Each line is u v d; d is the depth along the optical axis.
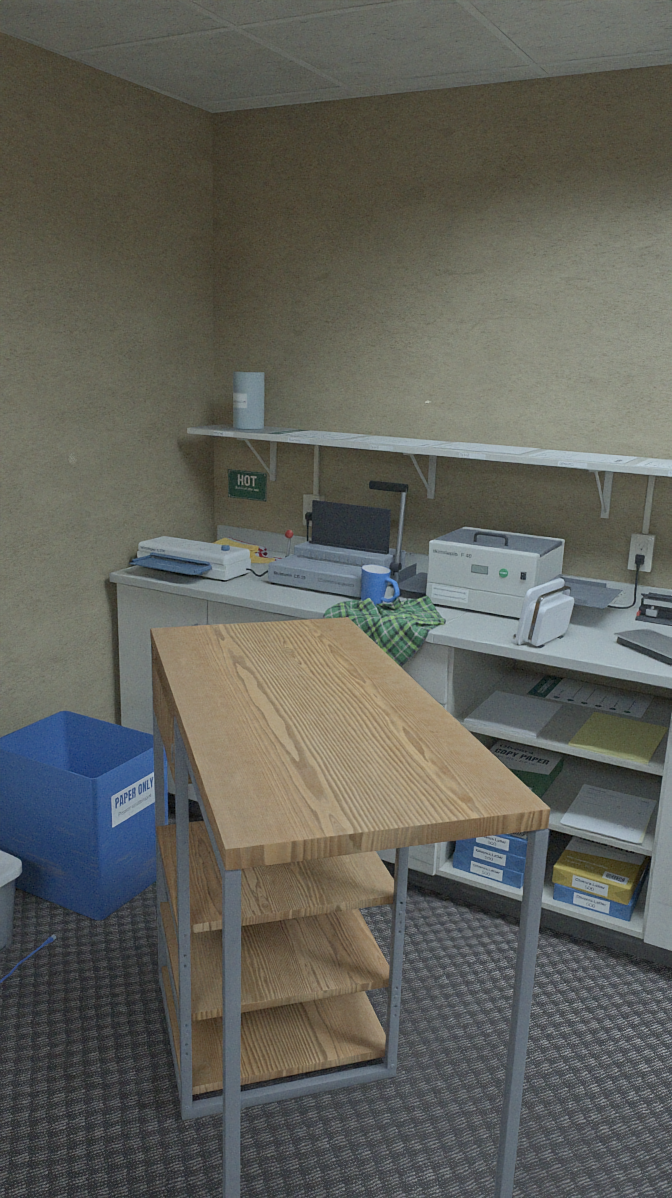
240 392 3.259
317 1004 2.308
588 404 2.893
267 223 3.292
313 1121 2.040
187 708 1.741
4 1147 1.950
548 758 2.928
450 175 2.944
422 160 2.976
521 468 3.041
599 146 2.716
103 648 3.234
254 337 3.420
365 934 2.278
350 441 3.031
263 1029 2.218
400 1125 2.037
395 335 3.152
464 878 2.787
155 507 3.363
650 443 2.829
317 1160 1.943
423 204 3.006
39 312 2.756
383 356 3.189
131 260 3.060
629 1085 2.169
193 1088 2.042
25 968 2.503
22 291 2.689
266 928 2.289
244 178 3.297
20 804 2.764
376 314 3.168
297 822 1.338
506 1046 2.278
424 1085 2.149
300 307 3.302
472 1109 2.086
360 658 2.052
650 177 2.669
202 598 2.981
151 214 3.110
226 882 1.276
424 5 2.208
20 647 2.895
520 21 2.294
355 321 3.211
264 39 2.493
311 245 3.229
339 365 3.278
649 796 2.810
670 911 2.473
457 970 2.551
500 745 3.013
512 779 1.494
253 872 2.131
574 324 2.860
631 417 2.839
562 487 2.989
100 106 2.840
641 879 2.714
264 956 2.184
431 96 2.918
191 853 2.202
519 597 2.725
